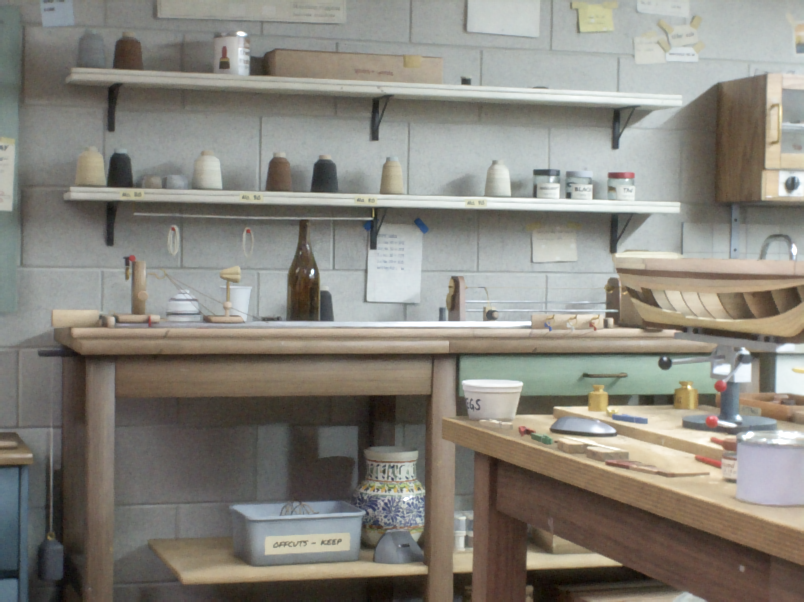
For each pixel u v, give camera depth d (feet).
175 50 14.488
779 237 15.445
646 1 15.760
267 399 14.833
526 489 8.624
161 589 14.616
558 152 15.561
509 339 13.619
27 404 14.226
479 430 8.826
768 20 16.149
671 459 7.648
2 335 14.144
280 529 13.368
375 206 14.590
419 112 15.152
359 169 15.007
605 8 15.629
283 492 14.905
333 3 14.851
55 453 14.308
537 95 14.899
